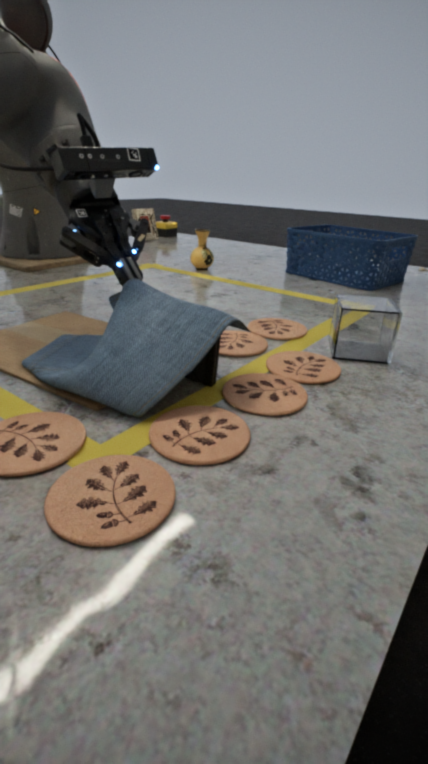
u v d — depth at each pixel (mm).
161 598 253
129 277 528
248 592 258
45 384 489
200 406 452
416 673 995
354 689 211
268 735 193
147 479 342
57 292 870
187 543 291
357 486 351
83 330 657
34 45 621
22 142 544
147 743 189
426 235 9097
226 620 242
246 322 732
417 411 468
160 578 265
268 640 232
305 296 903
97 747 187
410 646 1052
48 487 338
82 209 538
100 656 222
